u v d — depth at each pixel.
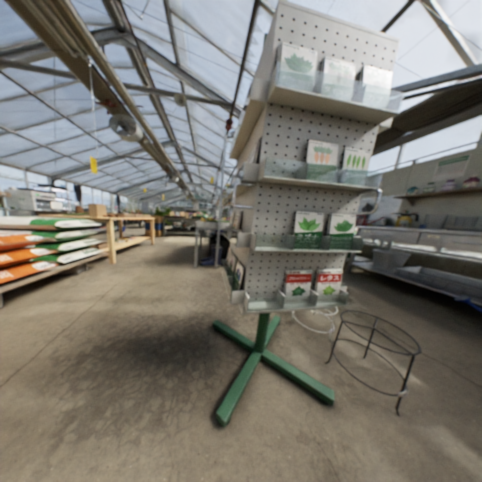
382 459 0.356
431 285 1.142
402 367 0.593
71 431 0.377
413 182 1.615
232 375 0.531
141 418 0.408
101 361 0.559
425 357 0.644
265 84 0.285
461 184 1.306
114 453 0.346
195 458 0.344
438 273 1.320
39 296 0.960
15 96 2.436
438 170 1.442
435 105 1.239
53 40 1.398
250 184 0.328
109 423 0.395
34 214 2.838
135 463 0.333
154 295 1.038
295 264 0.382
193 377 0.518
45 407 0.421
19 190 3.614
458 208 1.315
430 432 0.408
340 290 0.410
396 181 1.763
